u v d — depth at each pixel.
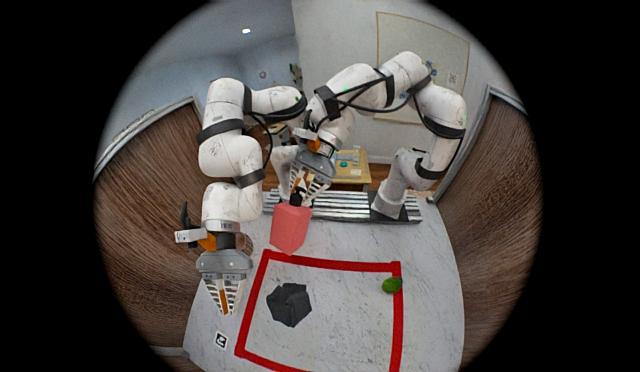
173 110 0.276
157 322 0.159
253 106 0.235
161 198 0.296
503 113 0.130
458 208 0.409
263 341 0.293
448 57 0.623
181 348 0.185
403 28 0.584
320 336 0.306
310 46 0.964
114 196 0.121
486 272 0.209
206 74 1.992
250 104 0.216
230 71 2.676
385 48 0.834
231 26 0.972
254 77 3.233
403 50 0.789
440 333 0.222
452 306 0.270
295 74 3.153
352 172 1.525
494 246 0.204
